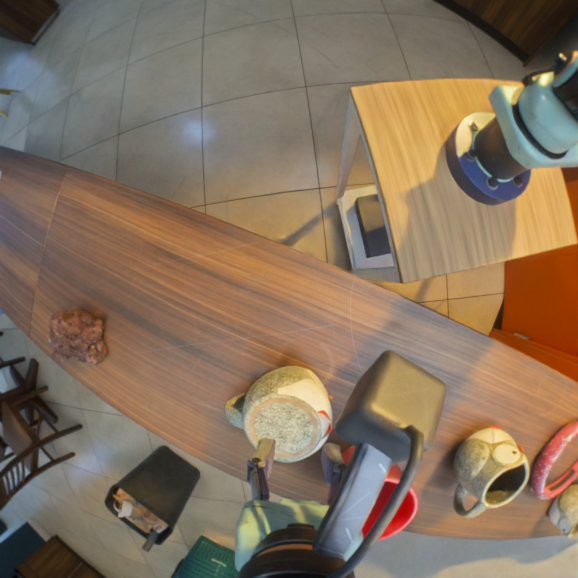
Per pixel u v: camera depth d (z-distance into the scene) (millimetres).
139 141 1459
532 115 223
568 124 190
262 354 353
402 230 458
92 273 382
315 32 1282
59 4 1556
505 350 311
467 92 419
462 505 282
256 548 85
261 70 1340
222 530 1553
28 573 1161
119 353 383
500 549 488
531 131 241
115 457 1627
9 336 1736
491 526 321
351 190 1196
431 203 448
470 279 1270
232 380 361
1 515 2349
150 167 1456
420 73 1225
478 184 392
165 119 1430
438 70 1206
